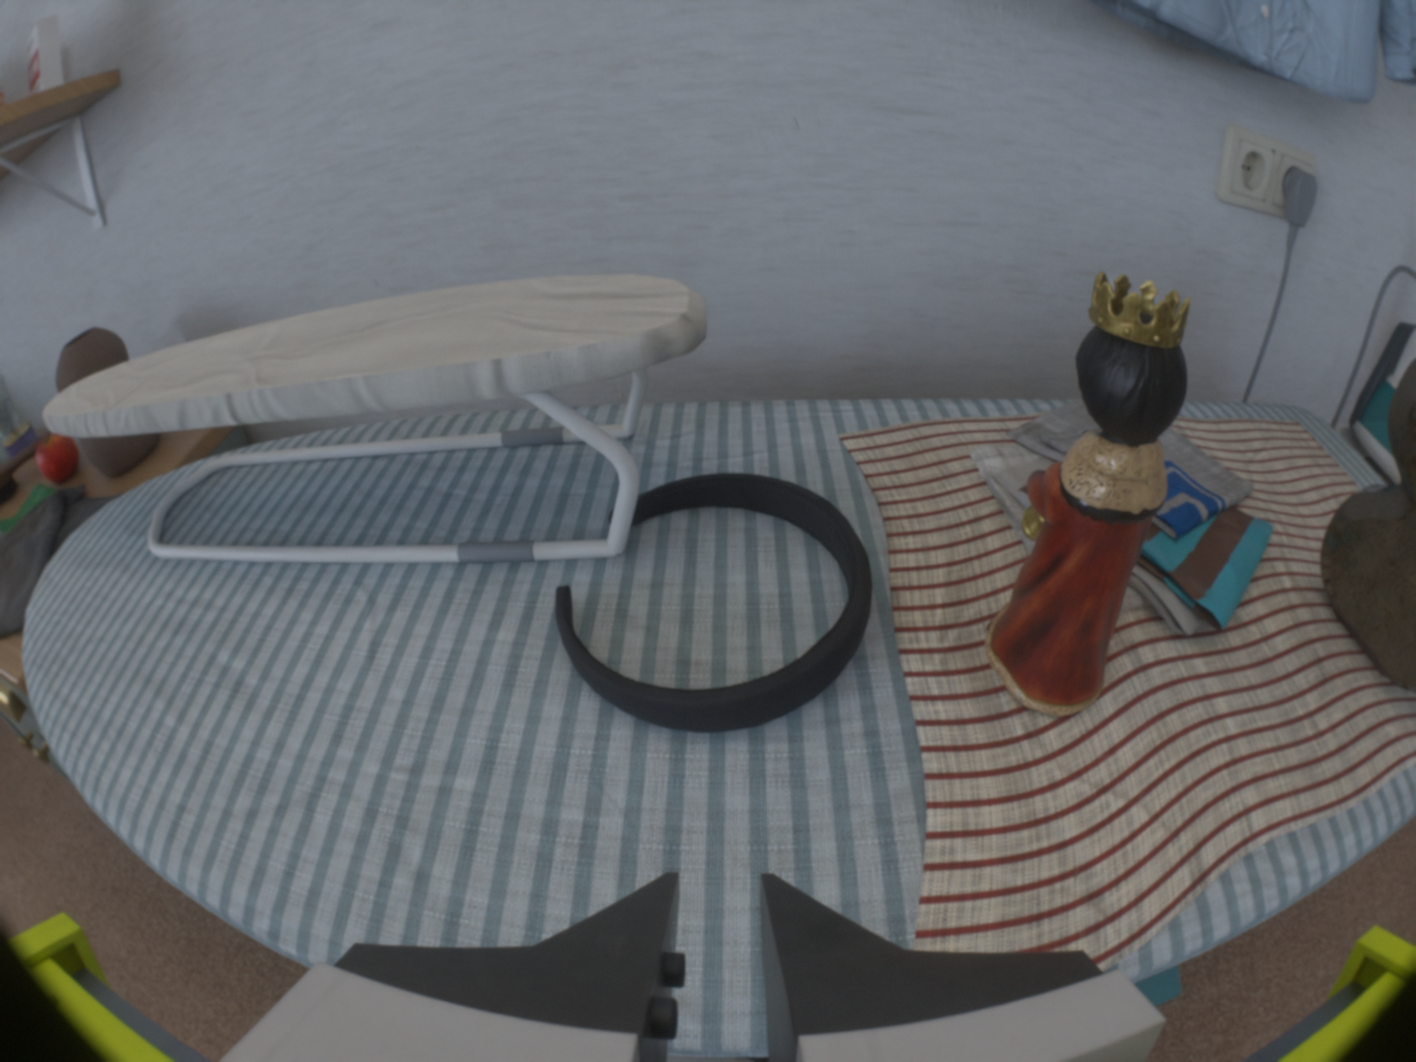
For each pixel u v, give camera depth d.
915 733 0.207
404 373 0.228
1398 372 0.315
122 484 0.445
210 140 0.400
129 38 0.311
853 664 0.235
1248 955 0.534
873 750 0.203
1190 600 0.222
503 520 0.313
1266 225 0.434
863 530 0.299
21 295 0.458
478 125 0.426
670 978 0.065
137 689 0.201
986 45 0.380
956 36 0.379
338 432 0.394
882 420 0.378
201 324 0.518
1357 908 0.480
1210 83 0.363
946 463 0.338
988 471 0.317
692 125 0.432
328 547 0.283
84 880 0.574
